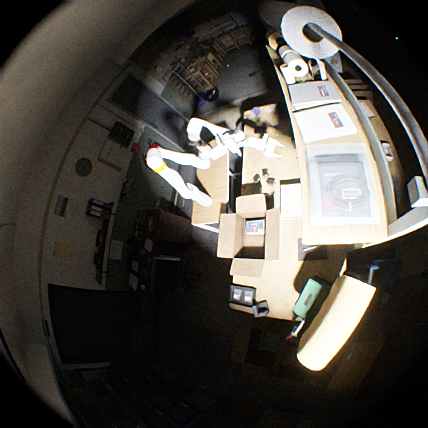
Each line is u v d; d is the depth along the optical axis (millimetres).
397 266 477
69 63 571
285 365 1202
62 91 890
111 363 1528
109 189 2115
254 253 1094
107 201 2086
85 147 1741
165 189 3050
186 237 2545
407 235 471
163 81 2911
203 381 1655
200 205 1506
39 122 757
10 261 650
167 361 2176
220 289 2094
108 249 2046
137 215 2391
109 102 1956
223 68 3974
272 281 962
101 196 2004
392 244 928
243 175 1338
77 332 1344
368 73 86
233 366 1552
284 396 938
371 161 297
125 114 2256
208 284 2228
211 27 3304
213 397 1330
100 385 975
